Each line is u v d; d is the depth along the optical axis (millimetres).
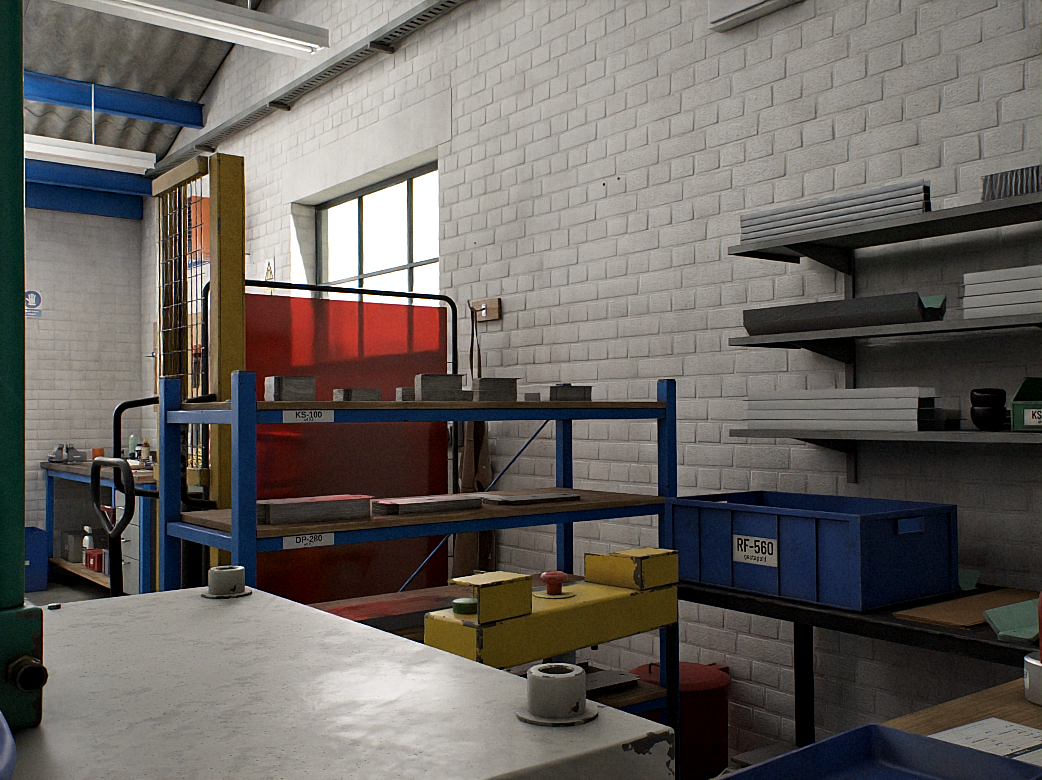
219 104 6897
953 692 2720
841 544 2294
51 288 7811
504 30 4324
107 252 8064
